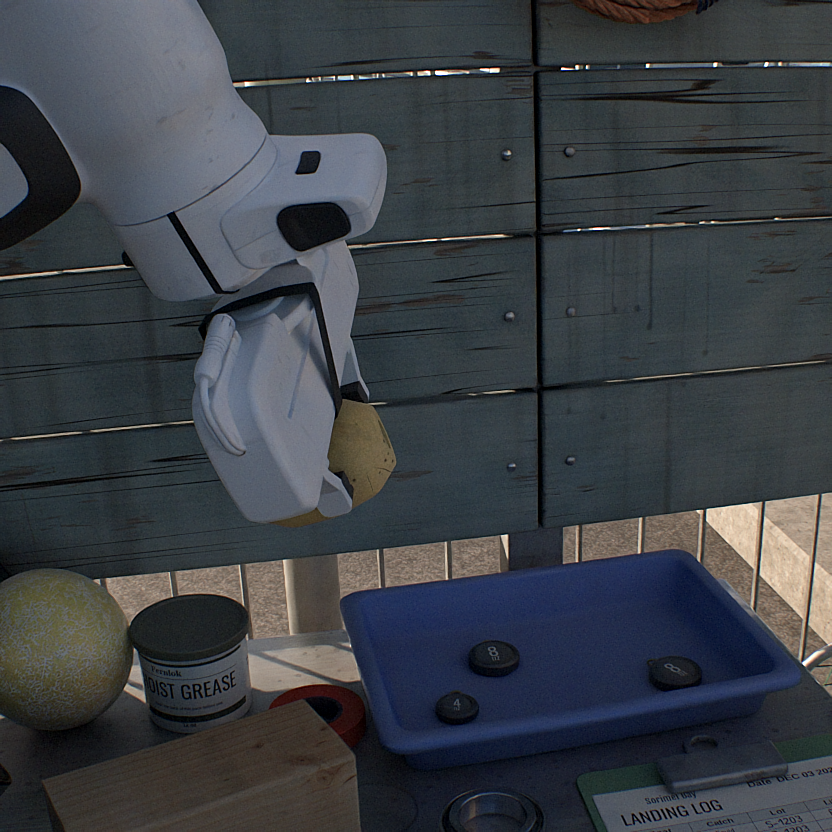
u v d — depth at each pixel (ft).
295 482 1.746
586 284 3.545
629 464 3.772
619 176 3.457
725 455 3.824
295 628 4.157
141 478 3.504
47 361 3.345
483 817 2.789
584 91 3.356
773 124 3.483
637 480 3.796
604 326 3.599
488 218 3.428
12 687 2.970
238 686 3.213
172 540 3.585
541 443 3.709
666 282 3.587
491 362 3.578
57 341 3.332
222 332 1.734
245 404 1.690
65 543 3.529
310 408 1.866
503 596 3.657
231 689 3.190
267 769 2.548
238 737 2.670
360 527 3.677
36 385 3.362
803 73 3.446
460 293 3.492
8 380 3.343
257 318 1.887
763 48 3.396
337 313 2.097
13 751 3.109
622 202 3.484
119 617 3.182
